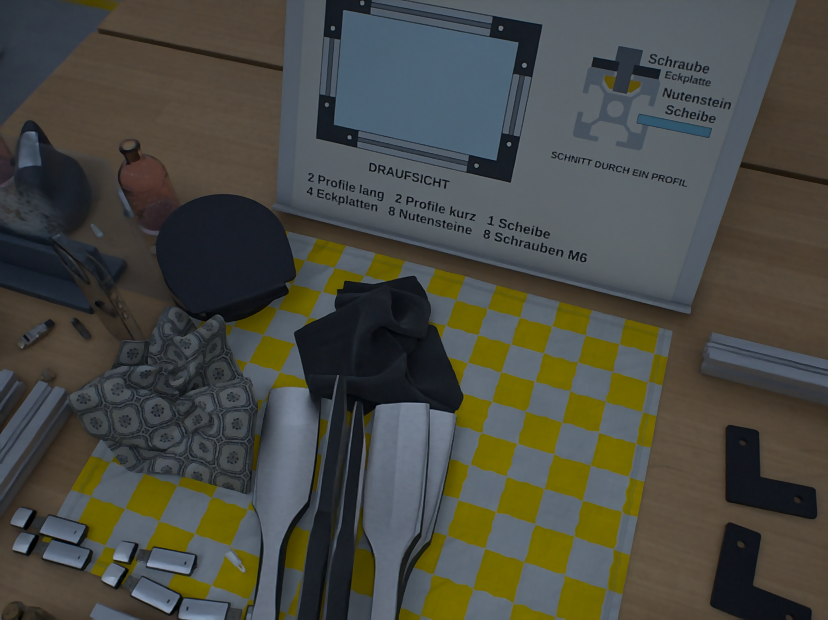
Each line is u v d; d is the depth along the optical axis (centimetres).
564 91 71.5
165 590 62.1
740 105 67.5
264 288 75.4
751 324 76.4
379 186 81.4
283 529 63.2
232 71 102.0
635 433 69.7
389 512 62.4
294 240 84.4
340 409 65.2
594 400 71.8
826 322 76.3
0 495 66.0
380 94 77.1
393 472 64.5
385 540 61.0
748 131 68.2
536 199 76.7
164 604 61.4
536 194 76.5
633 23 67.3
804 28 103.9
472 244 80.9
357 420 65.7
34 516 66.7
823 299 77.9
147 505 67.0
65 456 70.1
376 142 79.4
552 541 64.2
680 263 74.9
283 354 75.8
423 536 62.8
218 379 73.9
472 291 79.6
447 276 80.9
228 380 74.0
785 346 74.8
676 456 68.5
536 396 72.2
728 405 71.3
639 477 67.3
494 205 78.3
